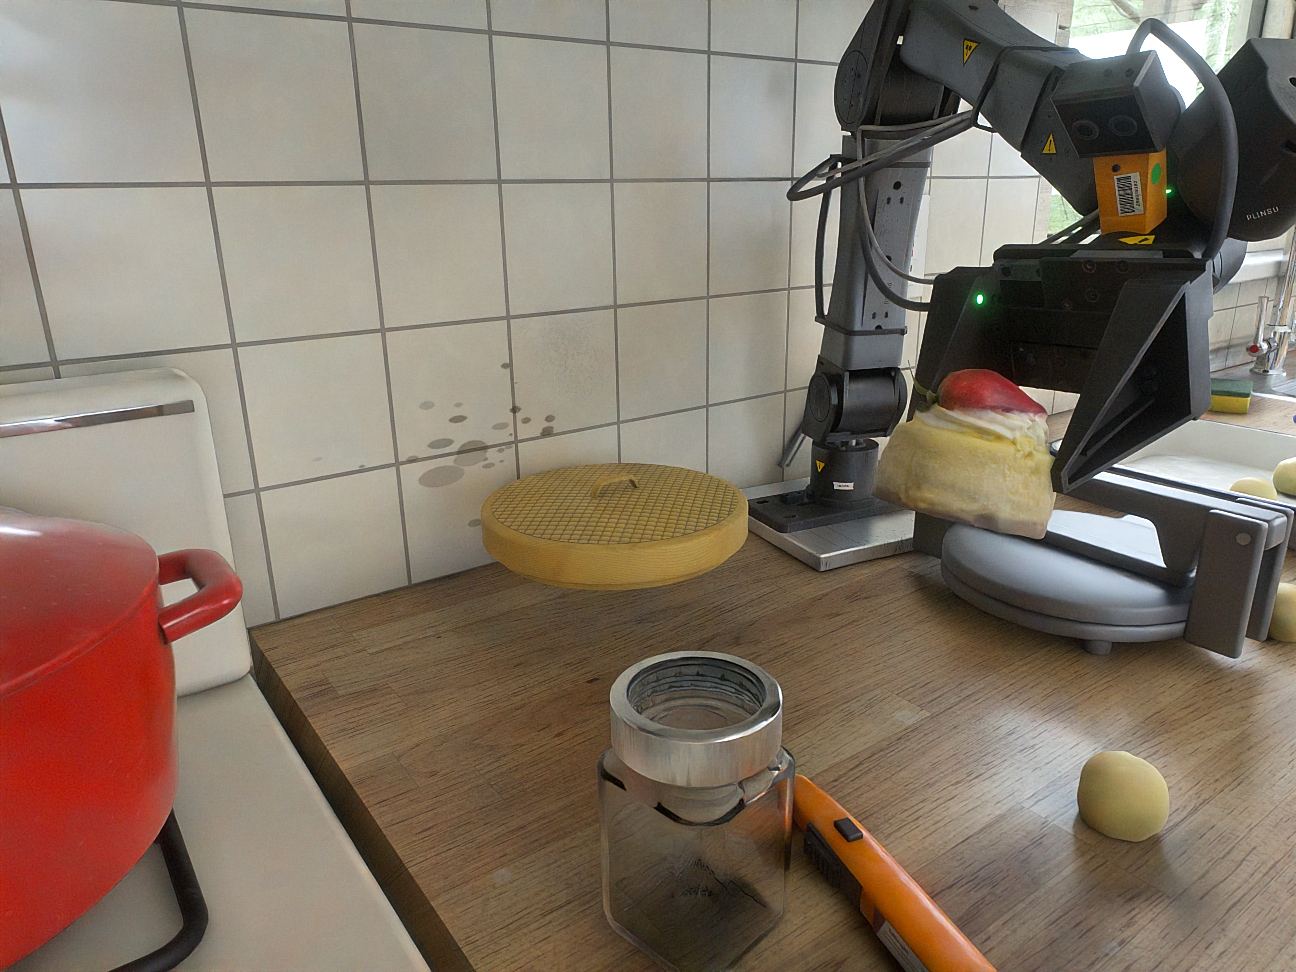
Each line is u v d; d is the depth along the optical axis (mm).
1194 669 623
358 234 674
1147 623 623
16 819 321
